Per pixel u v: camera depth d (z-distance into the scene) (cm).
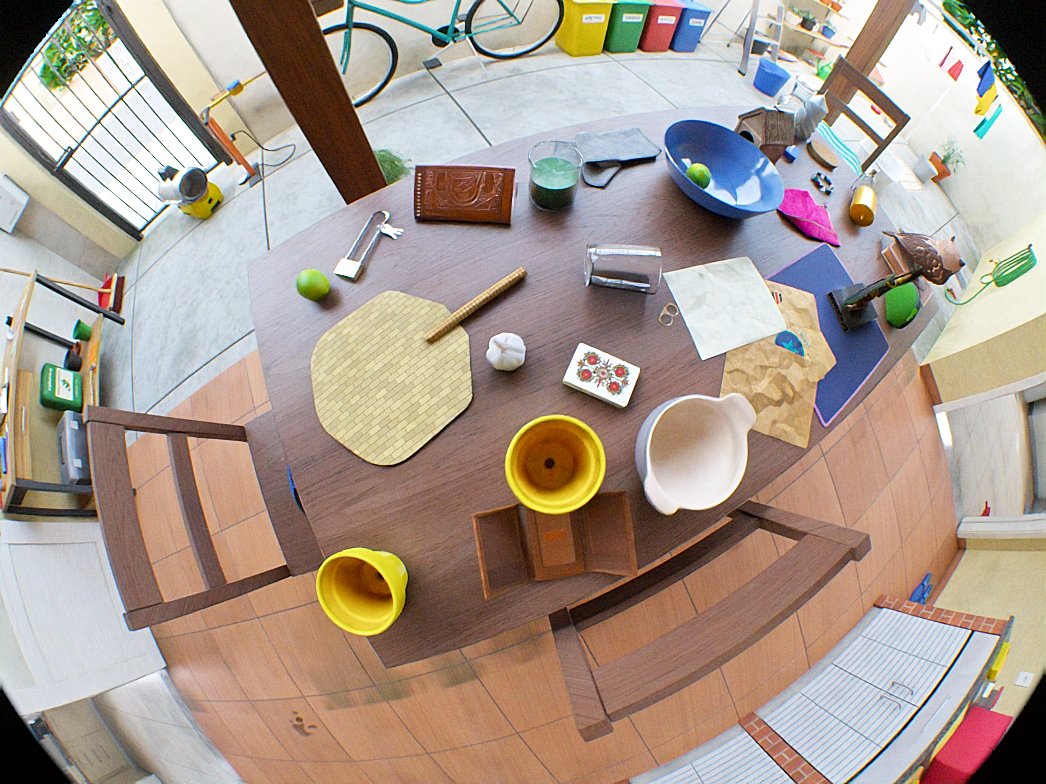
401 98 161.8
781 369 47.6
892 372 124.2
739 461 38.4
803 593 28.1
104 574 86.4
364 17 113.8
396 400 47.5
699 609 107.4
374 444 46.4
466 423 47.2
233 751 85.2
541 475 44.8
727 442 41.8
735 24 167.5
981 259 144.6
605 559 41.2
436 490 45.5
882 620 85.9
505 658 105.5
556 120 153.5
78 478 83.1
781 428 46.2
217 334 132.2
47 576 45.7
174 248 146.1
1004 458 106.6
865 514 110.9
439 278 51.6
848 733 47.9
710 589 108.9
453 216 52.5
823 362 47.6
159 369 129.7
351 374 48.4
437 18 133.8
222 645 102.3
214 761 79.8
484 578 38.5
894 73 130.8
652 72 167.8
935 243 38.9
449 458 46.3
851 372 47.5
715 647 28.8
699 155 54.9
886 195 152.6
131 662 72.2
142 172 176.3
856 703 58.2
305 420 47.5
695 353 48.8
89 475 91.7
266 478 75.1
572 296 50.7
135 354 132.3
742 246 52.7
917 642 57.4
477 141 150.4
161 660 93.5
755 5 111.6
